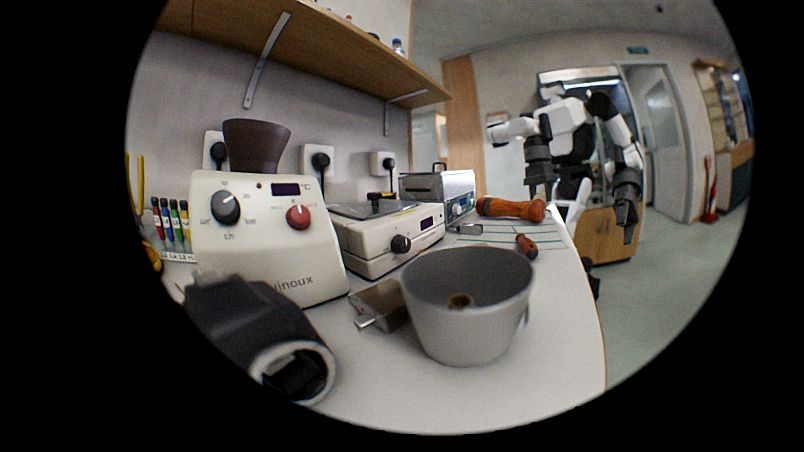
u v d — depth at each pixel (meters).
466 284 0.118
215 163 0.150
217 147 0.147
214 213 0.052
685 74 0.577
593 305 0.069
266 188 0.113
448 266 0.121
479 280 0.117
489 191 1.766
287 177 0.140
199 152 0.131
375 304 0.098
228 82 0.189
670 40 0.623
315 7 0.195
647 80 1.395
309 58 0.330
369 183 0.558
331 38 0.285
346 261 0.184
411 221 0.248
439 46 1.943
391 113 0.699
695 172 0.523
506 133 0.656
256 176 0.111
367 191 0.545
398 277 0.183
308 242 0.114
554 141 0.702
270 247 0.083
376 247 0.181
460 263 0.123
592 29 1.274
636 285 0.402
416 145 4.476
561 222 0.322
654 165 1.518
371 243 0.176
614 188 0.311
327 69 0.396
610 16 0.965
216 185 0.068
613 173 0.369
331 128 0.458
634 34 0.979
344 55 0.354
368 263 0.166
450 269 0.121
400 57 0.415
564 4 1.057
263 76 0.272
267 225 0.093
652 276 0.358
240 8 0.101
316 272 0.108
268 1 0.128
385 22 0.696
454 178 0.455
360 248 0.171
